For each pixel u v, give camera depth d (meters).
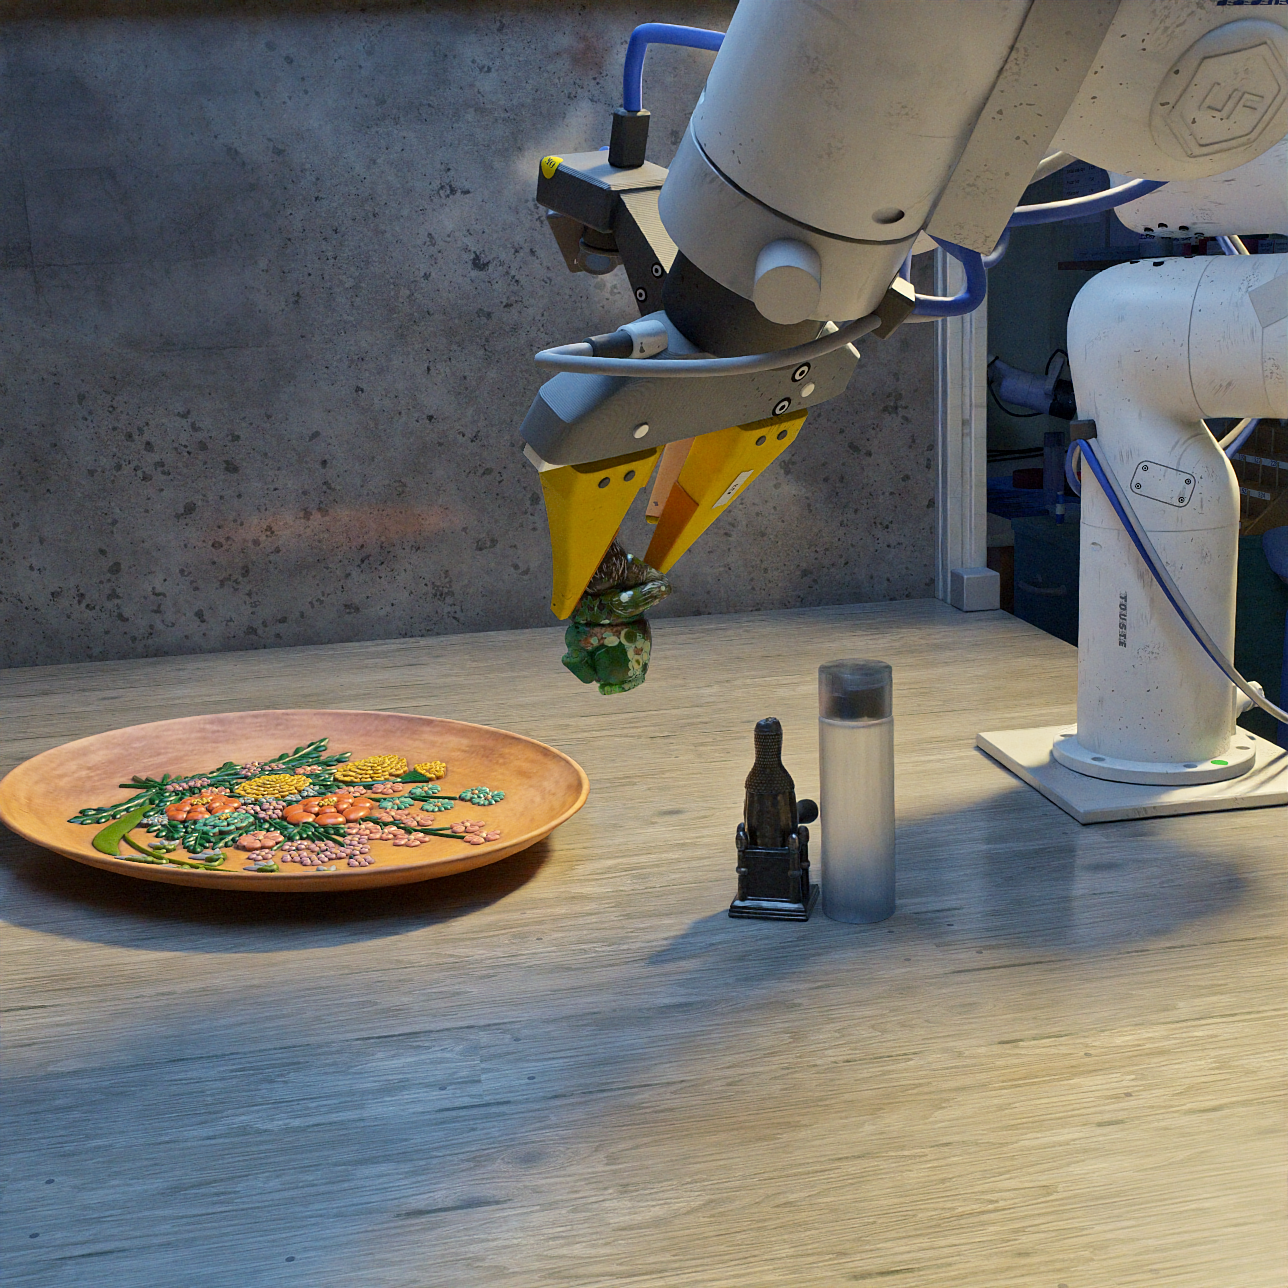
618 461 0.518
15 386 1.448
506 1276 0.548
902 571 1.622
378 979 0.788
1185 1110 0.635
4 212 1.416
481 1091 0.674
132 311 1.451
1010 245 3.956
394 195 1.466
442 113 1.458
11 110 1.400
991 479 3.394
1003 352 4.010
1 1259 0.571
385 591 1.542
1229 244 1.019
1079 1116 0.634
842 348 0.552
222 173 1.439
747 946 0.808
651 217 0.523
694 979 0.773
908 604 1.606
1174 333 0.941
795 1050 0.698
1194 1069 0.667
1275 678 2.478
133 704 1.346
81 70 1.402
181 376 1.470
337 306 1.479
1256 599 2.445
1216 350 0.928
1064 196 3.871
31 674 1.471
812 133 0.432
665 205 0.478
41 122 1.406
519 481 1.540
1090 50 0.411
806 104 0.429
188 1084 0.692
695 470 0.576
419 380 1.505
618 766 1.115
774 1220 0.574
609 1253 0.558
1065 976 0.758
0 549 1.476
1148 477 0.970
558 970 0.790
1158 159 0.449
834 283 0.464
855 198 0.444
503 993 0.767
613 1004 0.750
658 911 0.857
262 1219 0.588
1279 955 0.771
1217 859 0.896
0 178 1.410
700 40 0.520
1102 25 0.407
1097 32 0.408
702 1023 0.727
